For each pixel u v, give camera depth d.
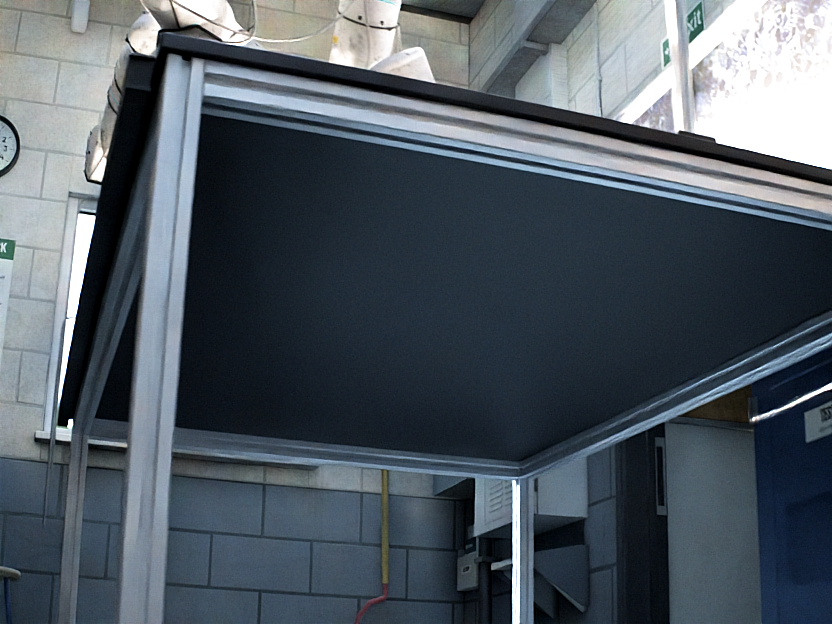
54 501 4.909
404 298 2.069
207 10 1.968
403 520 5.400
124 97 1.341
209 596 5.017
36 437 4.871
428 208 1.706
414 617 5.289
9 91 5.334
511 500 4.391
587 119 1.467
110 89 2.403
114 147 1.462
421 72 1.939
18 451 4.915
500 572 4.434
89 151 2.511
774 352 2.256
